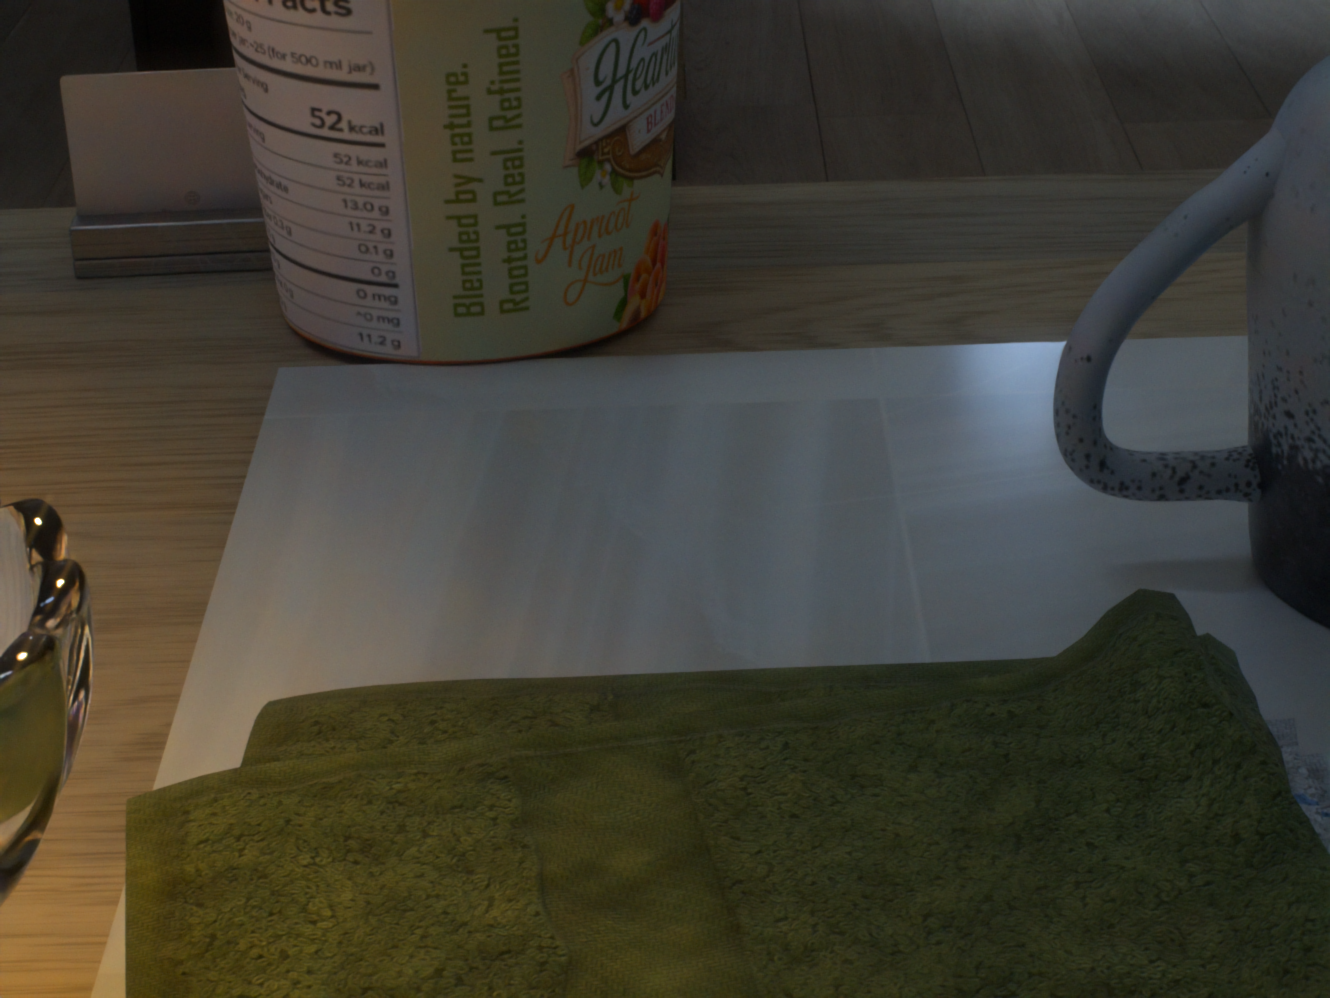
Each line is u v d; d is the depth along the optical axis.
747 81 3.811
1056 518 0.567
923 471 0.589
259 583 0.553
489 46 0.610
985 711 0.440
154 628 0.544
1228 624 0.525
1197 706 0.418
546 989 0.378
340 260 0.642
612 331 0.659
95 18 4.185
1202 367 0.632
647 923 0.391
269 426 0.620
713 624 0.532
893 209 0.737
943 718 0.438
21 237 0.740
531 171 0.627
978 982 0.376
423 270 0.635
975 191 0.747
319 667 0.522
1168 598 0.449
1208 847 0.395
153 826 0.421
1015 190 0.747
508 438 0.610
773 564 0.553
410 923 0.393
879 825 0.412
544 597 0.544
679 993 0.377
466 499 0.584
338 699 0.460
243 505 0.585
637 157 0.645
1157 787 0.410
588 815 0.417
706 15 4.095
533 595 0.545
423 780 0.427
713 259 0.709
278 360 0.660
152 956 0.389
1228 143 3.519
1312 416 0.505
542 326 0.646
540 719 0.450
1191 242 0.507
